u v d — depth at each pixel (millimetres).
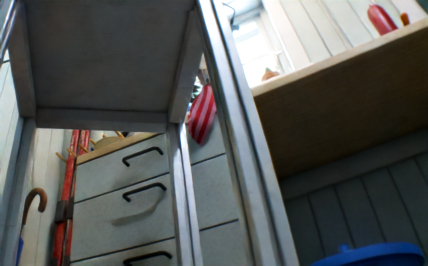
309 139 1211
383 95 1063
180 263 730
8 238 731
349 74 1006
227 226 897
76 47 831
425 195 1078
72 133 2153
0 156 1743
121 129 965
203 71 1194
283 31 1793
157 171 1107
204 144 1073
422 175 1118
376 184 1191
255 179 436
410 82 1023
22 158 856
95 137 2100
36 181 1896
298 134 1192
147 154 1165
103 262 1023
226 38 607
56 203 1966
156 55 846
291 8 1865
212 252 879
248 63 1998
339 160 1294
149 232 1003
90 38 814
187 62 810
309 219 1258
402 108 1104
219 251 871
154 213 1030
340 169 1274
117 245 1032
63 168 2093
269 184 432
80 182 1247
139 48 832
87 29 797
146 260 959
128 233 1036
